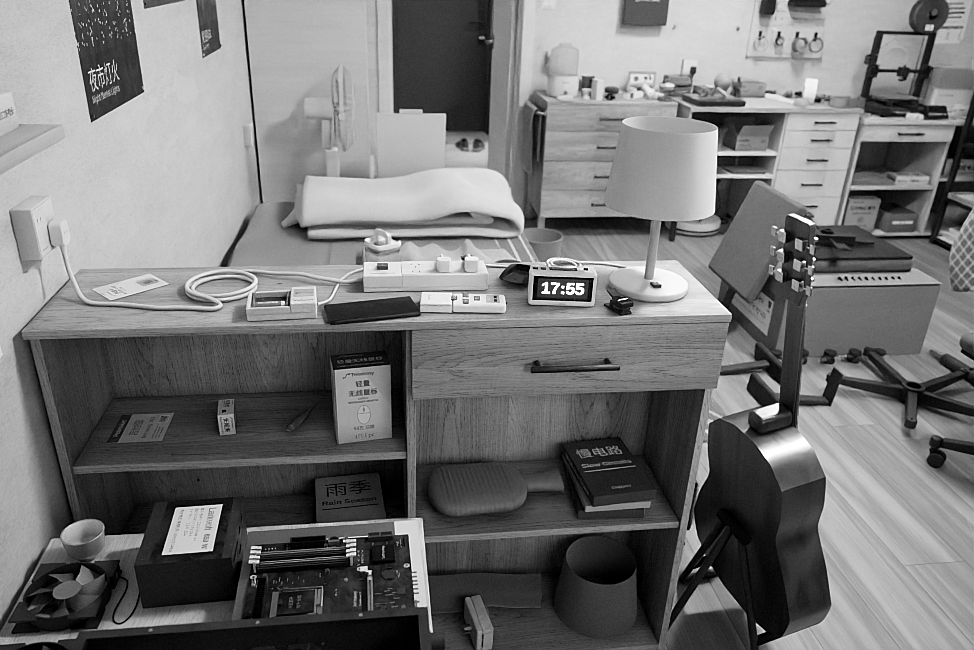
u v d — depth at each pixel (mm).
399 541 1244
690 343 1396
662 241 4652
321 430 1504
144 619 1164
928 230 4879
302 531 1262
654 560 1767
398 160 3477
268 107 3658
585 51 4613
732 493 1759
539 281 1362
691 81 4724
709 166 1316
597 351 1378
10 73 1245
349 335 1598
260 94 3629
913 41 4840
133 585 1226
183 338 1555
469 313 1344
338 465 1733
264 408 1570
